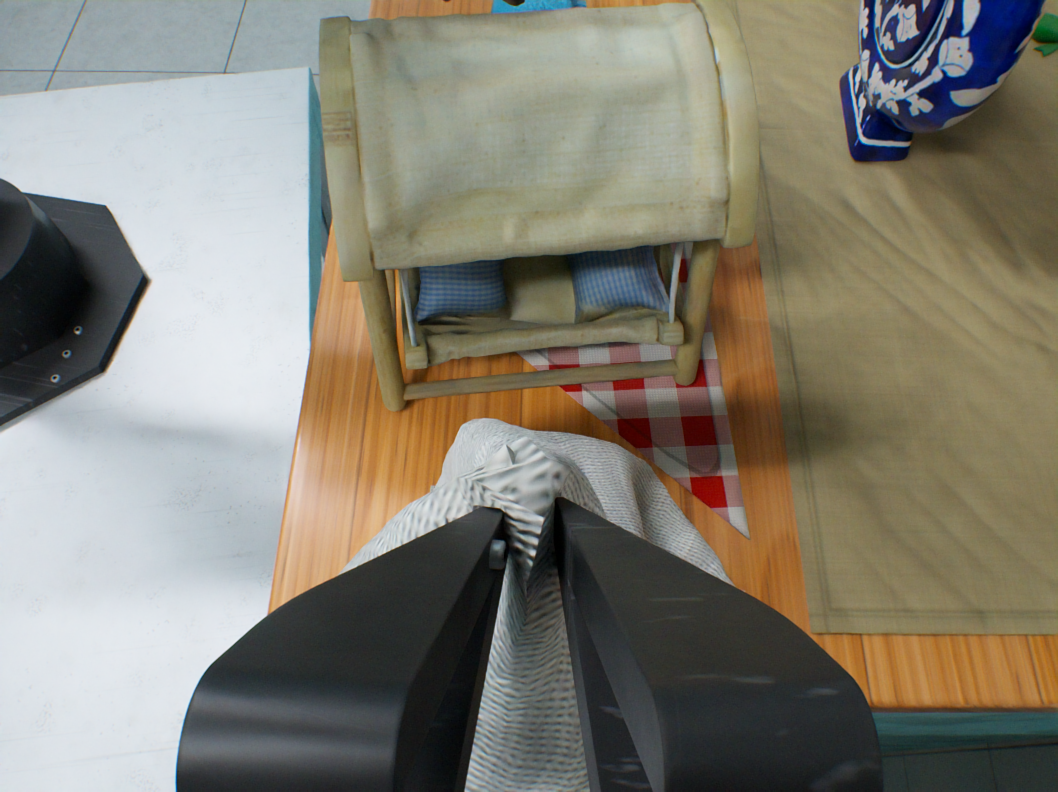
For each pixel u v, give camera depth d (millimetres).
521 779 158
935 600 364
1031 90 523
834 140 496
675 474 390
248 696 69
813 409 408
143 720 472
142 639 494
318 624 82
